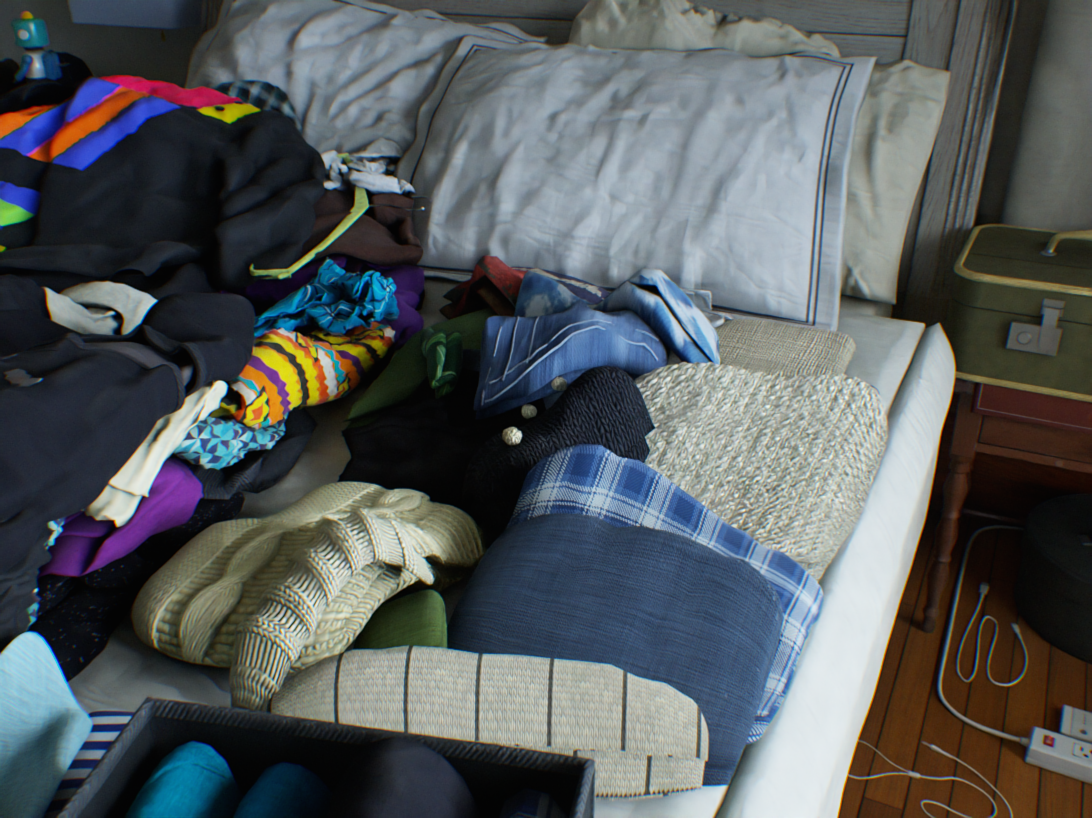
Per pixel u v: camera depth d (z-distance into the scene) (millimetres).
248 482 1032
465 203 1625
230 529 866
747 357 1322
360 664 725
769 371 1289
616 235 1534
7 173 1525
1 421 749
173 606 810
